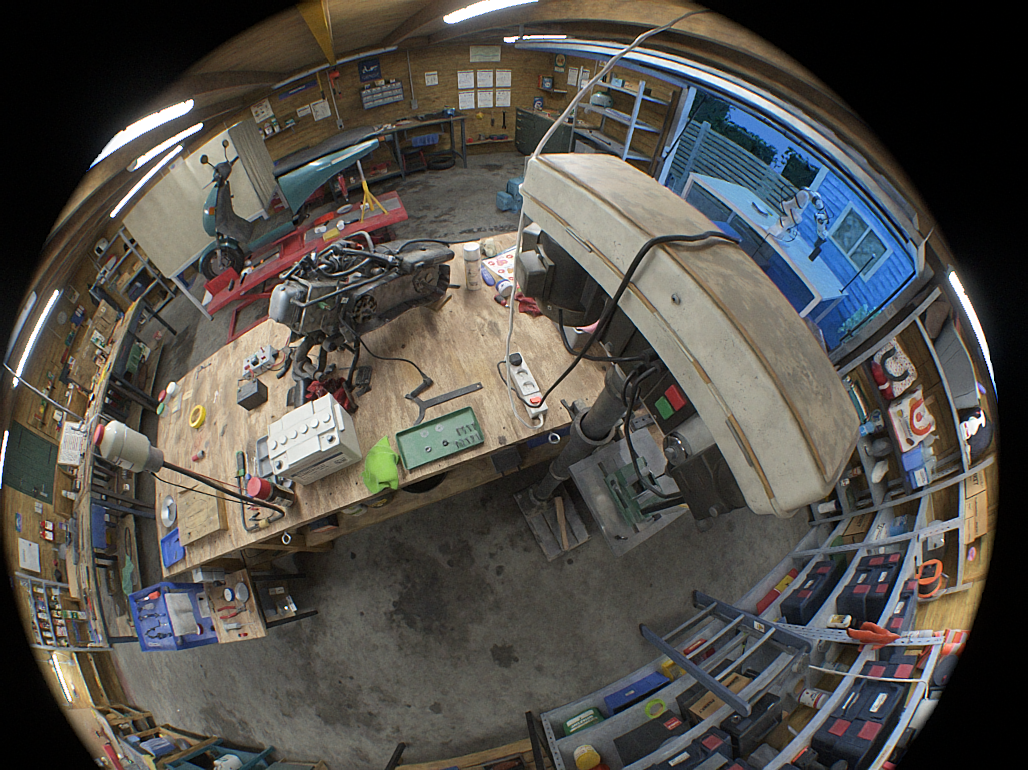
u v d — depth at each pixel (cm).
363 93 159.9
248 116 104.1
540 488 155.2
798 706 70.3
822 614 81.5
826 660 72.8
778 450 22.1
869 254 92.4
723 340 23.7
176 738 81.9
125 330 131.8
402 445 96.7
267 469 94.1
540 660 152.3
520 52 140.2
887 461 95.9
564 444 154.7
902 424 69.4
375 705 141.2
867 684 26.5
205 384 105.7
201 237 138.3
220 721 119.7
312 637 151.9
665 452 43.3
